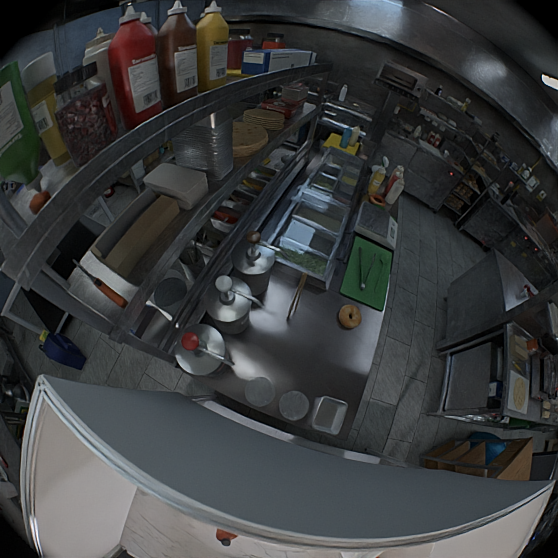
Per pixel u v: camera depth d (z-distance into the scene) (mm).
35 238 152
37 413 131
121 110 237
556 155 796
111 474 345
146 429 265
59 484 140
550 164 1350
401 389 1727
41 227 157
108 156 217
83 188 203
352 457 1238
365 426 1550
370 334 1003
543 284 2314
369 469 583
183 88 305
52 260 1460
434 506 233
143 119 274
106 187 244
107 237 433
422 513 206
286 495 246
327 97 2246
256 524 143
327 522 178
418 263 2420
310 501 242
